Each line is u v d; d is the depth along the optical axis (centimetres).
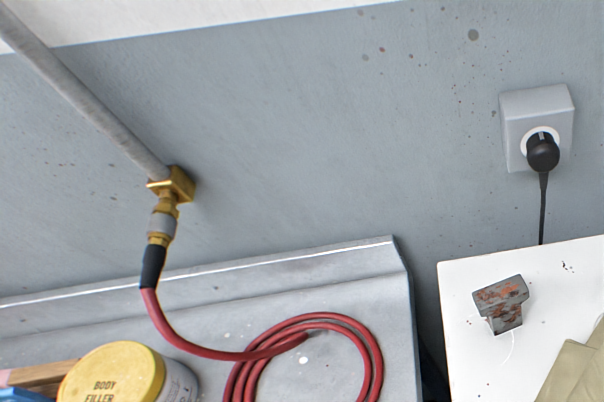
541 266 66.1
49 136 47.4
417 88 50.0
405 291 74.2
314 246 70.4
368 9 42.1
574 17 46.2
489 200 68.2
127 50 41.5
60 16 38.4
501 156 60.9
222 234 64.5
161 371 60.5
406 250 75.4
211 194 57.9
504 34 46.4
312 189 60.1
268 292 74.0
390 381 67.2
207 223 62.1
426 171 60.9
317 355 69.5
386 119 52.8
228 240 65.8
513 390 57.6
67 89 40.4
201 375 68.6
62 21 38.7
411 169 60.1
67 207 55.7
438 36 45.4
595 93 54.7
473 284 65.1
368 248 68.6
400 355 69.0
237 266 67.2
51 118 45.8
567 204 72.4
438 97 51.4
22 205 54.2
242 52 43.5
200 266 67.4
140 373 59.3
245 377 67.3
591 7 45.6
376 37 44.4
